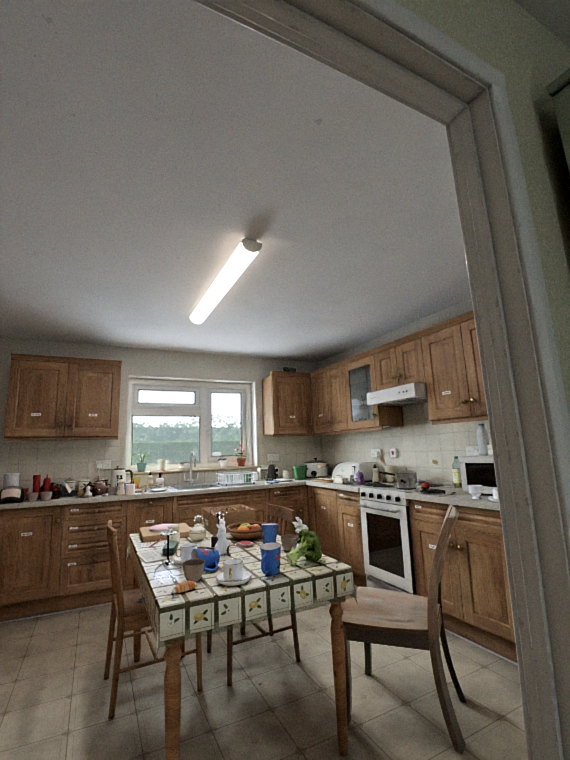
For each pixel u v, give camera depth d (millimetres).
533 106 883
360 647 2319
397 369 3328
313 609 2906
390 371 3413
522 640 668
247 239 2063
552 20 1010
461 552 2337
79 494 3161
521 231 721
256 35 1037
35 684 2016
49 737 1621
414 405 3529
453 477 2957
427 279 2666
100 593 3111
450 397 2805
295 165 1541
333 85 1196
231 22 1001
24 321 3191
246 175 1588
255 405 4643
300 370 5029
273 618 2774
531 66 925
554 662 618
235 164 1524
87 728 1677
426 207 1846
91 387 3566
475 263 800
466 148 817
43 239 1993
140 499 3326
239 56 1094
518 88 864
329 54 712
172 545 1905
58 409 3407
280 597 1441
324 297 2929
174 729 1227
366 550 3108
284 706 1800
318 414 4485
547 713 611
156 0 941
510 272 728
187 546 1820
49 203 1708
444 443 3199
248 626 2659
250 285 2667
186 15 979
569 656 599
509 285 729
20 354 3328
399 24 668
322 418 4401
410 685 1920
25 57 1063
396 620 1716
